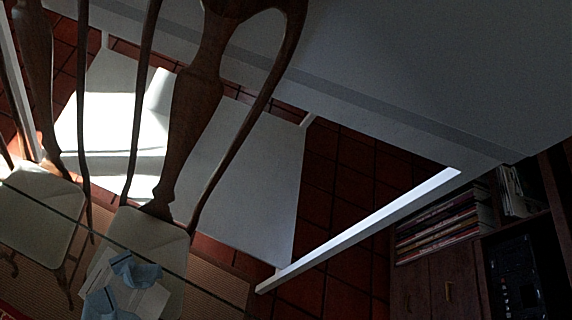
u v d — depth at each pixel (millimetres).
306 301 1409
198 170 1361
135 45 2066
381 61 504
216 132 1461
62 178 961
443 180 627
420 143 587
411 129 574
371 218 799
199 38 607
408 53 481
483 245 1045
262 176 1372
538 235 955
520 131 496
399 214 731
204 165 1375
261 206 1306
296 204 1323
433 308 1121
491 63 449
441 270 1144
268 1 433
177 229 906
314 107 621
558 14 386
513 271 929
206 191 750
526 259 907
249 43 571
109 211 1522
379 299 1442
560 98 446
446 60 468
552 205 885
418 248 1290
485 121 506
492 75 458
